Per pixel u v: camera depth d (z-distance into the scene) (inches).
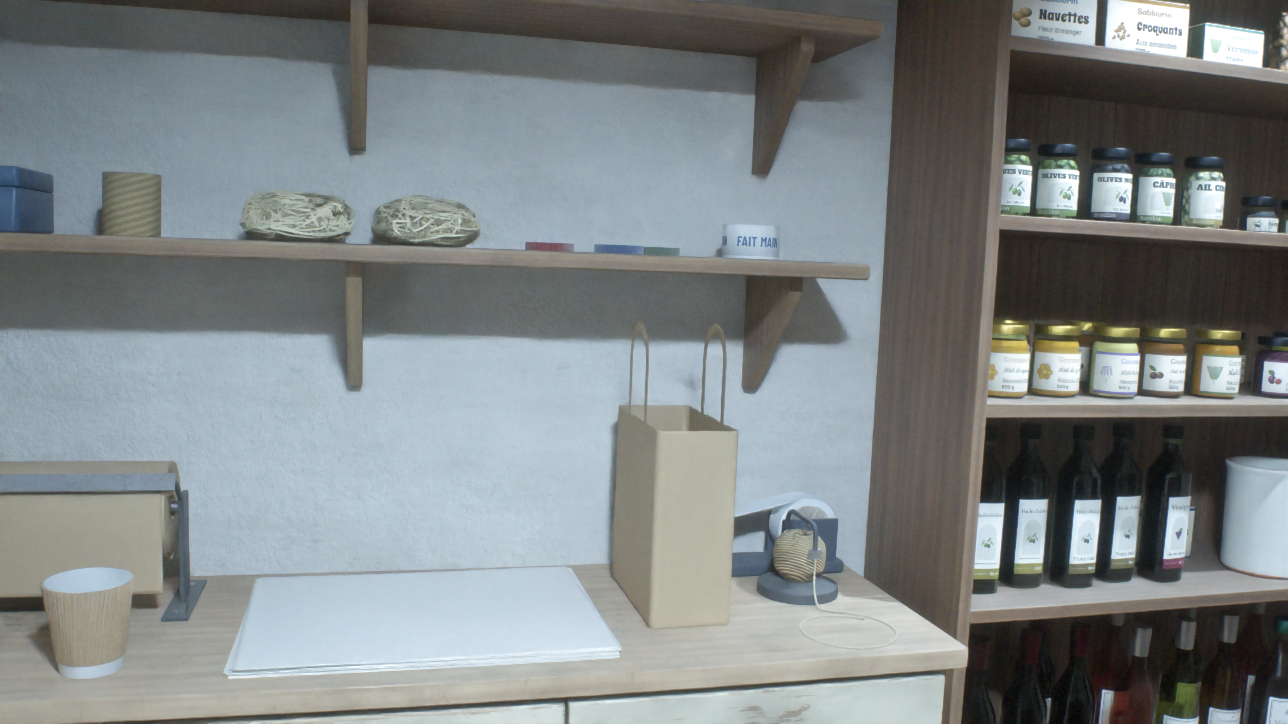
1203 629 82.01
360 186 62.88
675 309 68.66
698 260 58.87
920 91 66.89
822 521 68.23
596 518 68.89
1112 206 64.07
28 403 59.52
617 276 67.45
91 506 54.05
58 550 53.65
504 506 67.26
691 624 57.69
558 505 68.15
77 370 60.01
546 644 53.06
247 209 55.53
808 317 71.05
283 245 53.27
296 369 63.12
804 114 69.39
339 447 64.27
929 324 65.62
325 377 63.60
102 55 58.48
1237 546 71.59
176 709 46.00
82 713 45.00
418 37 62.75
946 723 62.80
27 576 53.33
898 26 69.77
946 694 62.88
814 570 62.02
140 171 59.69
